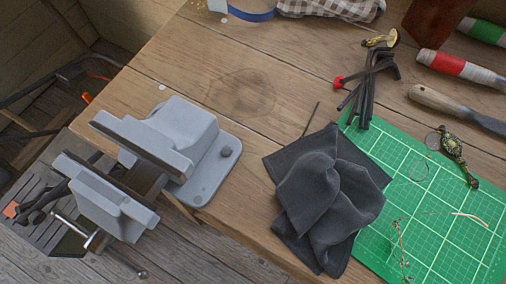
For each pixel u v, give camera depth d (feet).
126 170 3.738
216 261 4.117
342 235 1.338
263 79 1.825
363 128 1.665
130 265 1.245
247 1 2.101
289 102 1.755
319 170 1.433
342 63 1.865
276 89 1.794
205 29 2.000
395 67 1.773
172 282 4.012
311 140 1.605
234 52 1.915
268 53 1.908
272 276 4.025
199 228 4.299
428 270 1.364
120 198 1.113
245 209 1.502
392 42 1.873
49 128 4.598
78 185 1.136
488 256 1.386
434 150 1.605
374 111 1.722
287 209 1.445
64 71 3.617
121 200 1.110
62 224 3.472
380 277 1.365
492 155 1.611
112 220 1.139
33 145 4.484
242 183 1.557
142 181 1.355
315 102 1.753
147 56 1.913
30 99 5.126
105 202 1.107
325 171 1.413
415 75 1.820
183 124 1.429
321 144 1.586
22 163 4.376
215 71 1.856
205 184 1.509
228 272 4.057
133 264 1.250
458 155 1.566
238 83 1.816
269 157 1.608
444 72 1.791
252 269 4.065
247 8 2.073
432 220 1.455
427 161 1.580
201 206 1.471
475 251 1.395
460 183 1.529
